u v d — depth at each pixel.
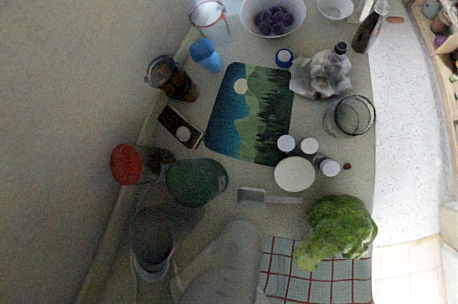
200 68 0.429
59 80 0.087
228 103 0.361
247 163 0.255
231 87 0.393
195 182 0.153
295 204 0.182
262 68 0.438
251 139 0.298
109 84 0.187
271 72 0.430
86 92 0.130
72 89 0.105
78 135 0.086
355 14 0.570
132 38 0.265
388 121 0.912
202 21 0.530
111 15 0.211
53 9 0.092
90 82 0.144
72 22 0.125
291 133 0.313
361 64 0.440
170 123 0.270
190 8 0.483
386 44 1.420
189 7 0.478
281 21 0.486
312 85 0.379
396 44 1.410
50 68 0.077
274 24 0.484
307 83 0.395
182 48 0.425
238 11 0.599
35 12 0.064
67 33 0.114
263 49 0.485
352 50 0.476
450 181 0.402
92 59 0.159
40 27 0.070
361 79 0.406
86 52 0.148
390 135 0.829
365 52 0.449
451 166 0.484
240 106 0.357
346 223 0.098
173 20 0.406
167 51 0.380
